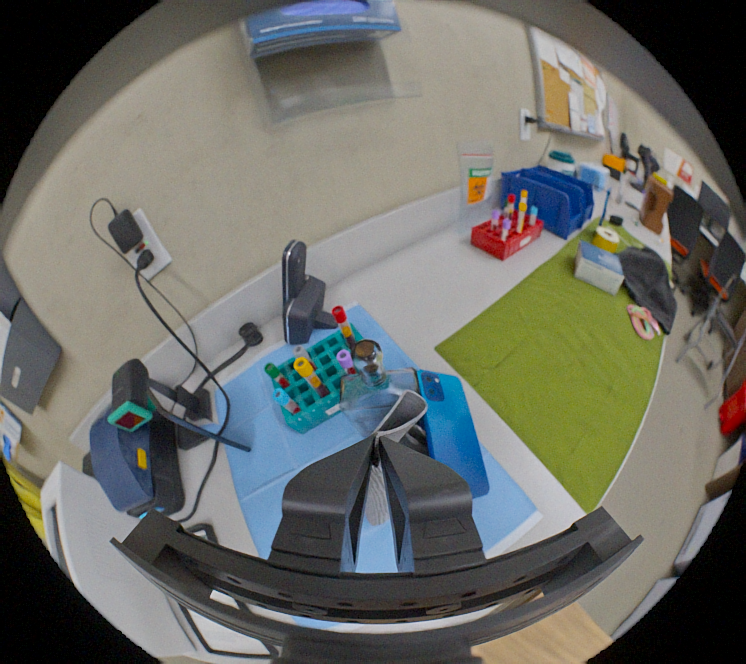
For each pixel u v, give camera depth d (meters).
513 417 0.265
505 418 0.268
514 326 0.352
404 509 0.059
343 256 0.482
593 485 0.171
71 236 0.142
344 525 0.053
